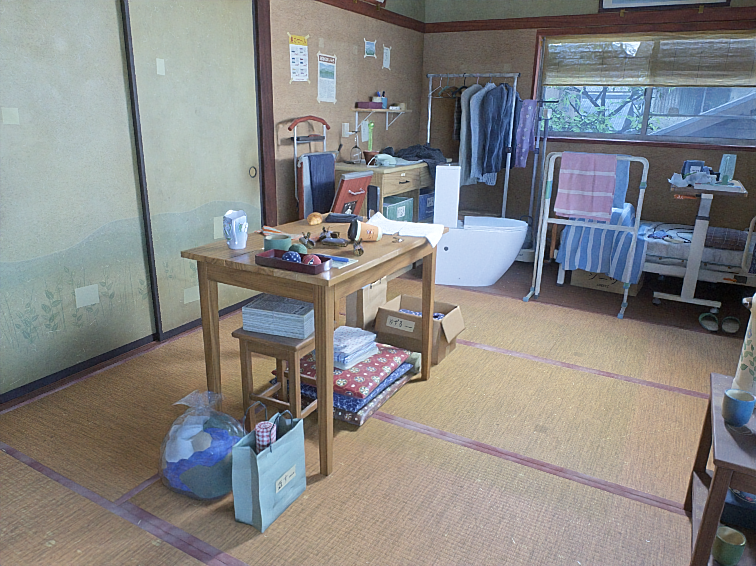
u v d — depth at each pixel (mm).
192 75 2732
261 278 1731
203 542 1531
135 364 2585
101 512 1635
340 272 1632
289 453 1636
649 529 1613
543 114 4223
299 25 3354
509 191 4806
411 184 3915
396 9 4330
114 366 2558
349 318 2817
